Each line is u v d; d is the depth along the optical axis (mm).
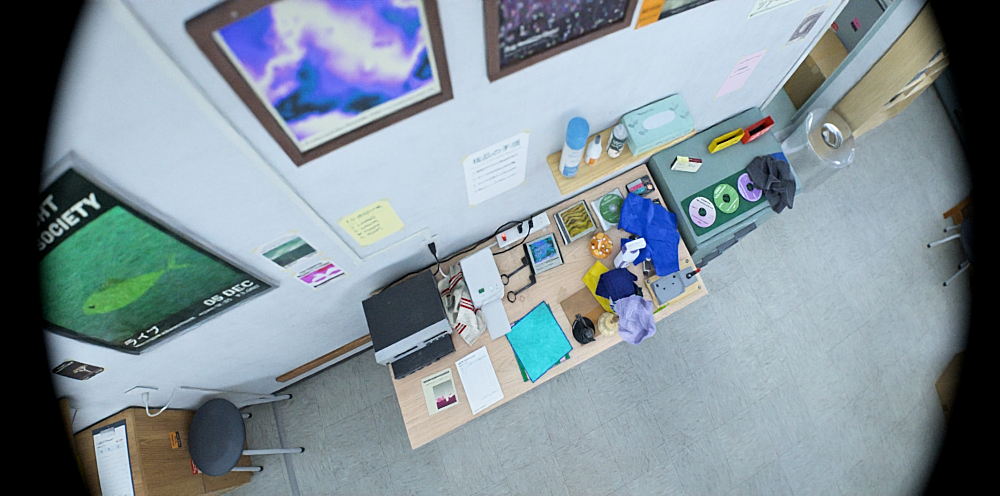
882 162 2784
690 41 1160
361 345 2227
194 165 739
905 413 2290
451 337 1622
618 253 1713
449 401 1554
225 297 1178
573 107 1190
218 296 1155
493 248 1721
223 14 524
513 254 1714
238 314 1326
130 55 512
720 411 2334
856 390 2345
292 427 2320
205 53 556
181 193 778
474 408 1544
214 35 553
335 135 848
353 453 2284
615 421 2328
